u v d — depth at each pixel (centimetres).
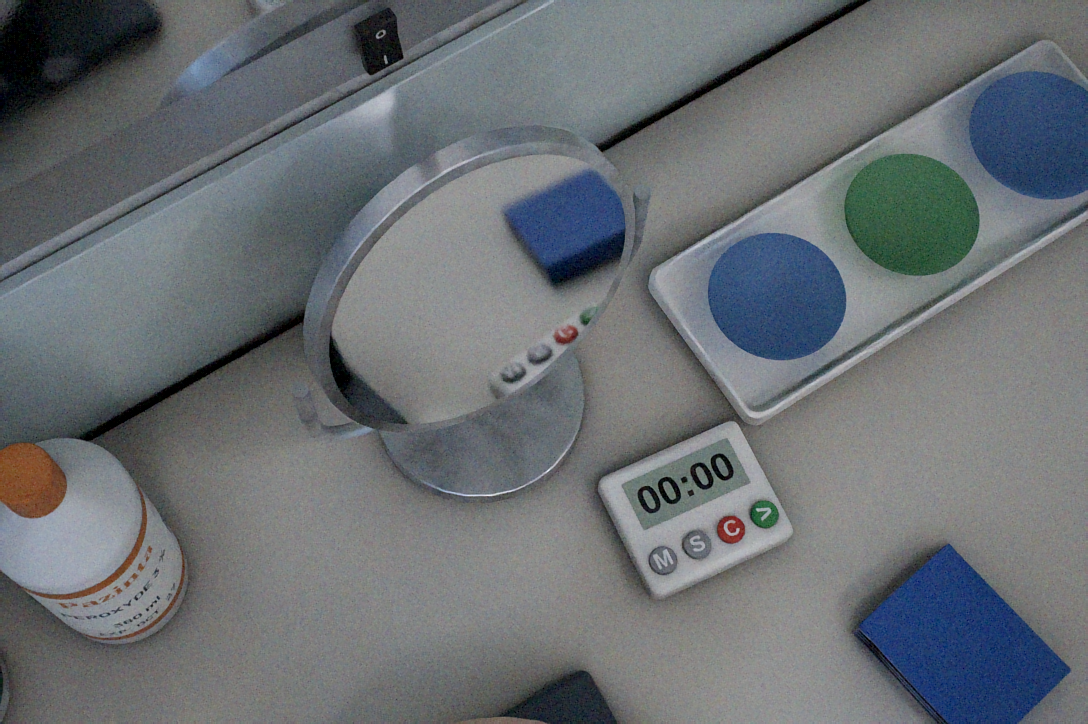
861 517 81.3
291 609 78.7
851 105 90.0
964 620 77.9
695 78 88.6
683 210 87.3
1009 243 86.8
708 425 82.8
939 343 84.9
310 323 64.7
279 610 78.7
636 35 79.7
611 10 75.9
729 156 88.6
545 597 79.3
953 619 77.9
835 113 89.8
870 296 85.4
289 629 78.3
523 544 80.2
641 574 78.7
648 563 78.3
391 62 61.9
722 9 83.0
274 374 83.1
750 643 78.8
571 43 76.4
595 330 84.6
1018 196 87.9
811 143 89.0
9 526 64.4
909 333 85.0
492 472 80.3
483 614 78.9
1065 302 86.0
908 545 80.8
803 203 87.3
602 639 78.6
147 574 71.1
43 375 73.7
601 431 82.5
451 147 63.0
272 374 83.1
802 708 77.7
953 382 84.1
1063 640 79.3
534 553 80.1
